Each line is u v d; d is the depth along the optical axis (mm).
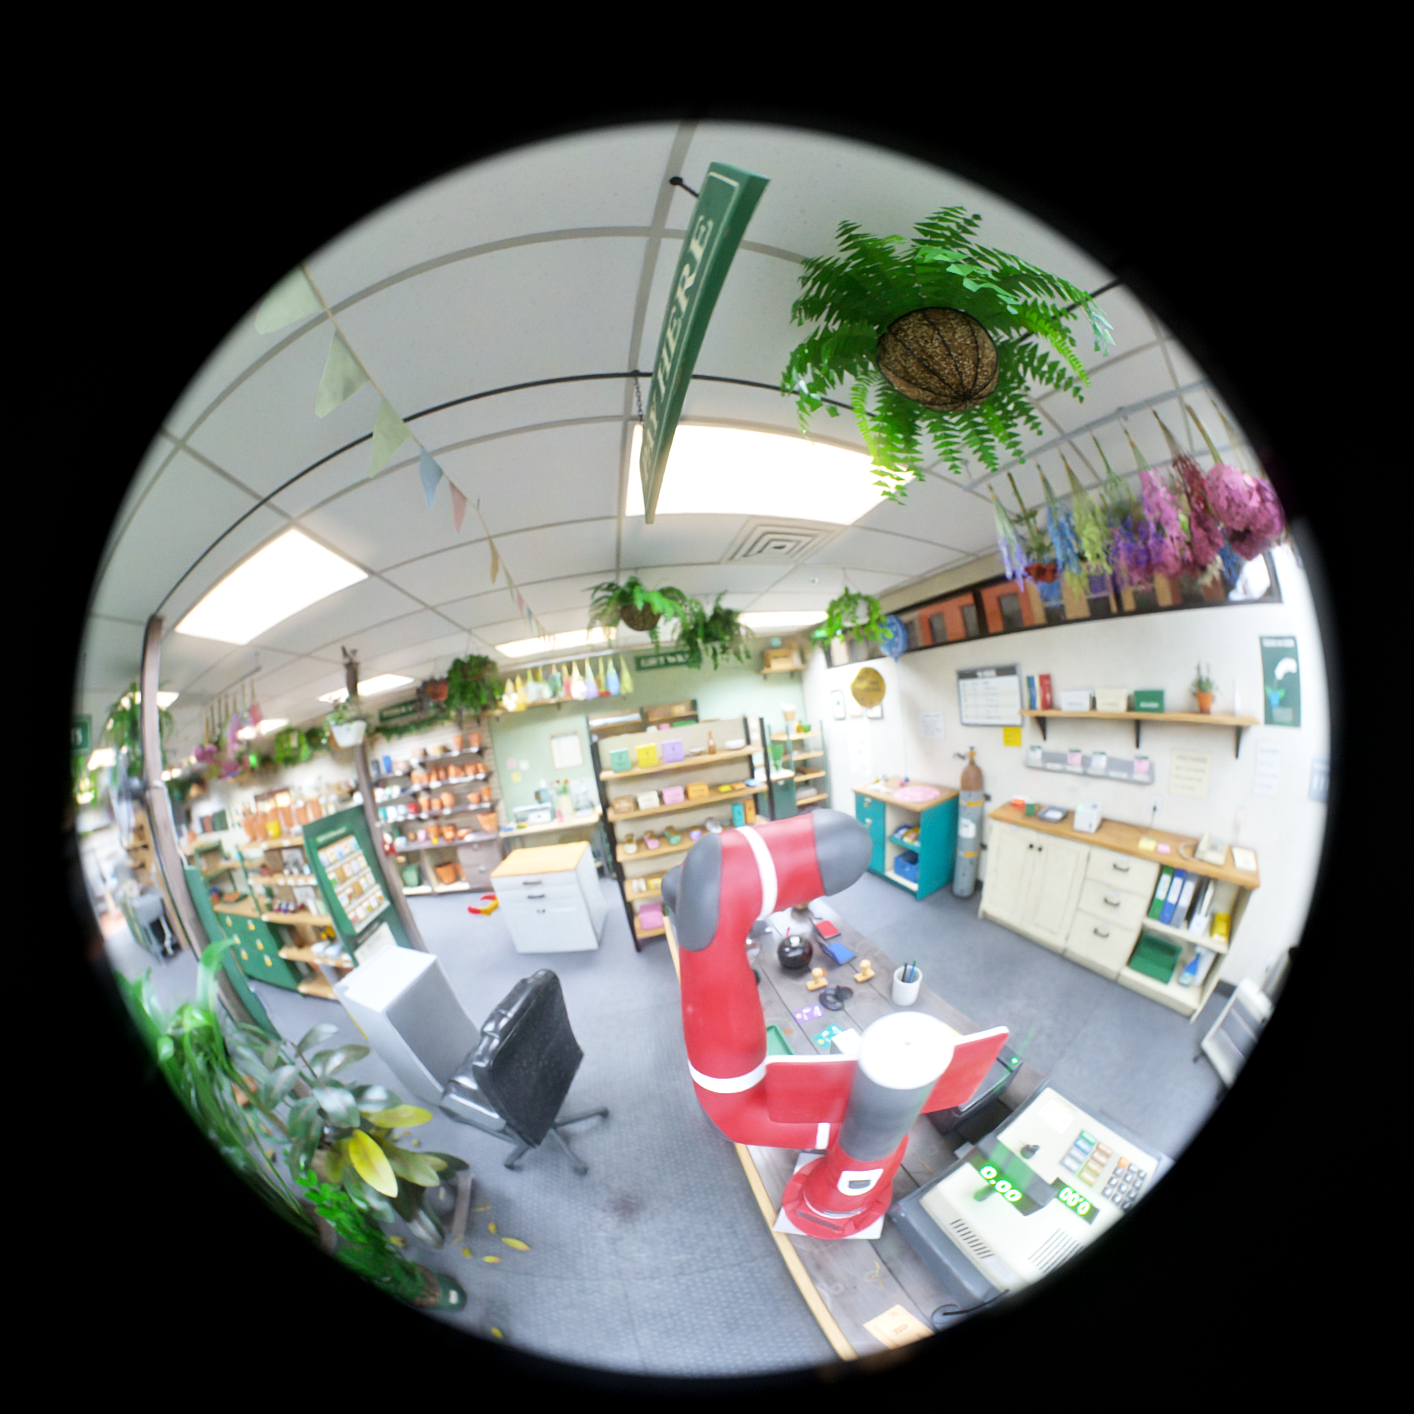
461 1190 413
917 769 3056
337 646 1558
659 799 2798
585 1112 1028
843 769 4351
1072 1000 894
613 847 2458
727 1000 307
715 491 1220
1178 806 676
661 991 2070
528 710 4202
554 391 558
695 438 870
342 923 1402
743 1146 437
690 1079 1318
